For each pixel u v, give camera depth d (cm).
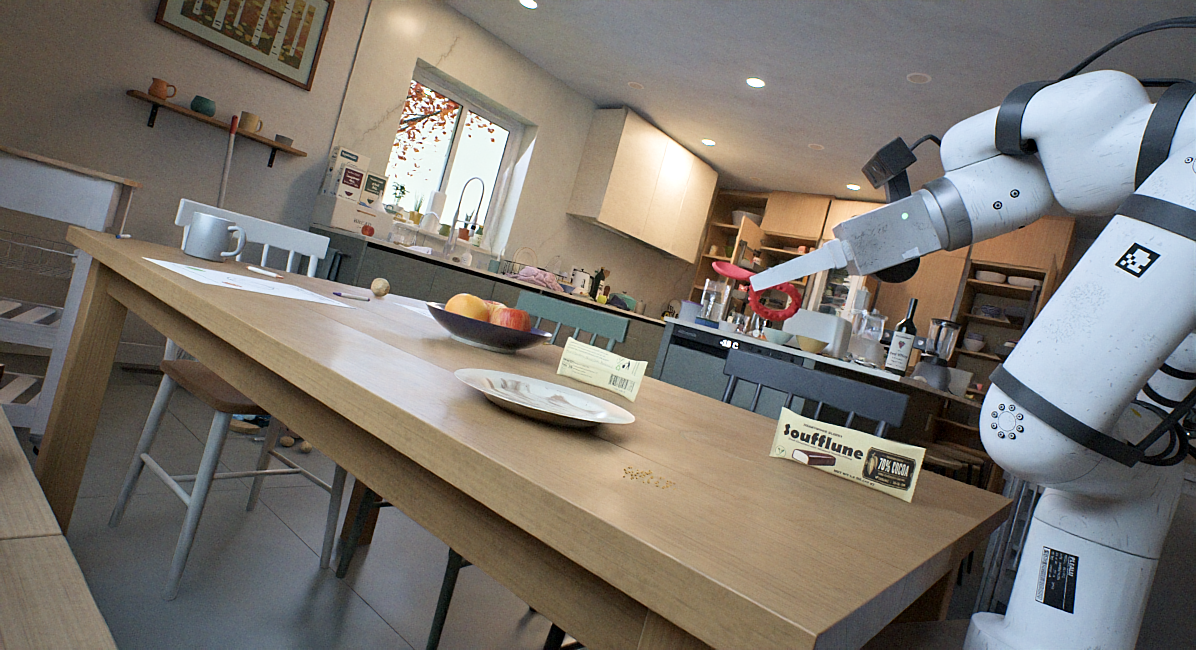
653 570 34.1
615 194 503.3
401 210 406.4
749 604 30.6
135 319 309.0
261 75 328.5
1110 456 41.8
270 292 105.5
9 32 256.1
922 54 307.0
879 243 62.7
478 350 104.7
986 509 80.2
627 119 495.5
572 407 68.9
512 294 406.8
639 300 618.1
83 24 272.4
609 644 42.3
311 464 241.7
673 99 459.0
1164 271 38.2
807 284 597.0
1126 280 39.6
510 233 477.2
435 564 188.1
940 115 367.1
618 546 35.7
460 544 52.6
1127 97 51.4
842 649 32.6
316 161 359.0
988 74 308.7
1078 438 41.1
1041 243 483.2
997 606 297.0
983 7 258.9
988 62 298.2
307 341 68.9
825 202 594.6
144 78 292.0
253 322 71.6
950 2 261.5
